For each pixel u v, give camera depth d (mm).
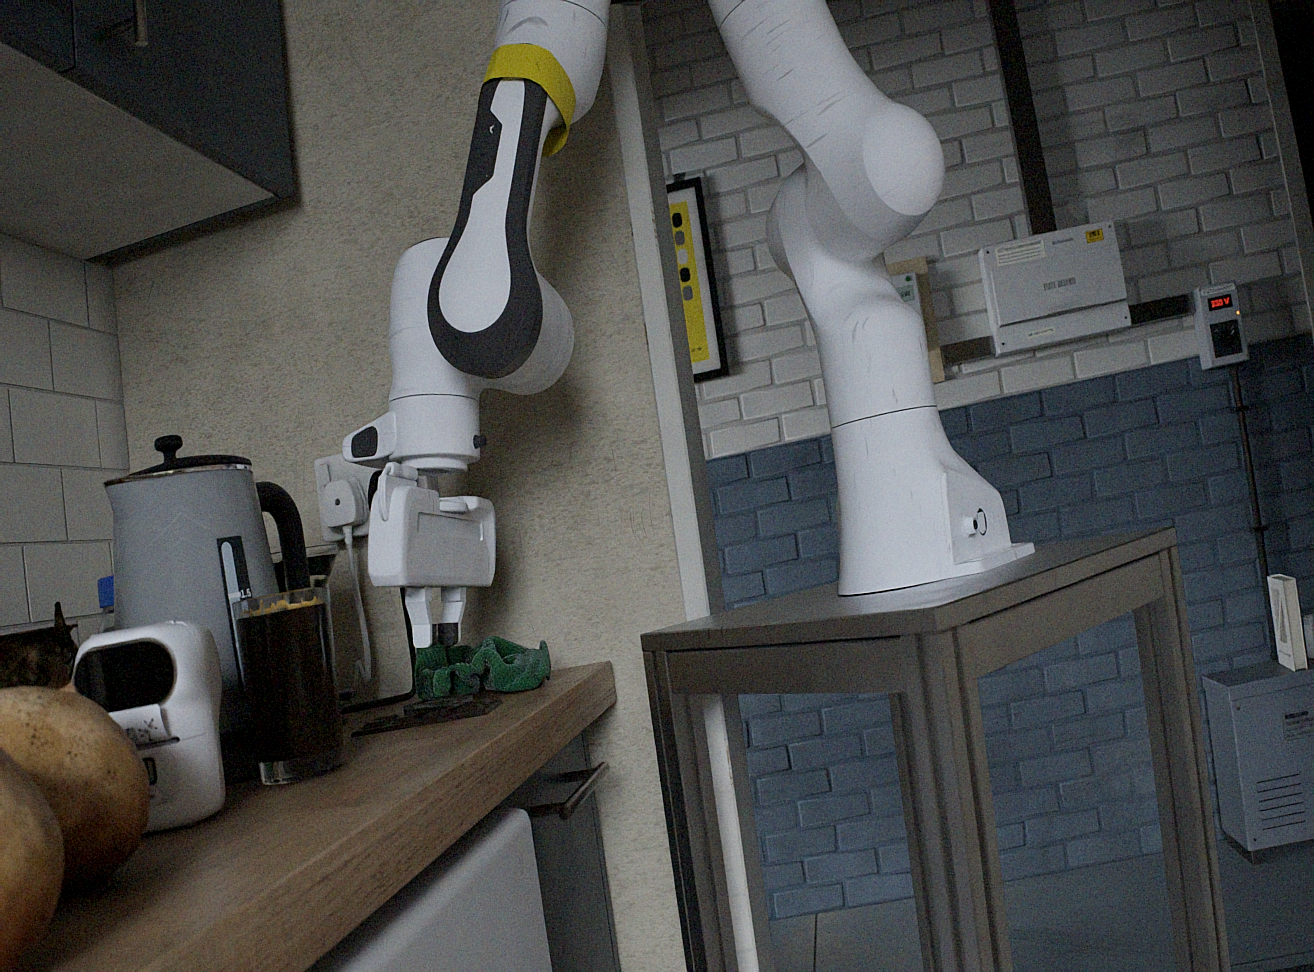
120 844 480
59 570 1154
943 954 765
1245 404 2861
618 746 1187
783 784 3072
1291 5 2907
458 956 643
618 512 1195
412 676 1174
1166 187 2916
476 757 718
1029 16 3000
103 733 481
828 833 3044
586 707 1035
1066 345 2959
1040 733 2942
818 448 3083
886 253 3062
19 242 1155
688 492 1169
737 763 1216
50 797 448
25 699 468
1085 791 2912
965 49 3035
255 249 1290
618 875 1183
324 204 1274
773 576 3097
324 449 1264
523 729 829
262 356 1283
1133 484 2914
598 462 1200
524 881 789
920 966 2529
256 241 1290
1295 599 2619
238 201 1212
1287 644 2649
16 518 1097
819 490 3079
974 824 749
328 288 1269
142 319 1318
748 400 3123
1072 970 2311
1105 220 2867
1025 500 2969
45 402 1169
